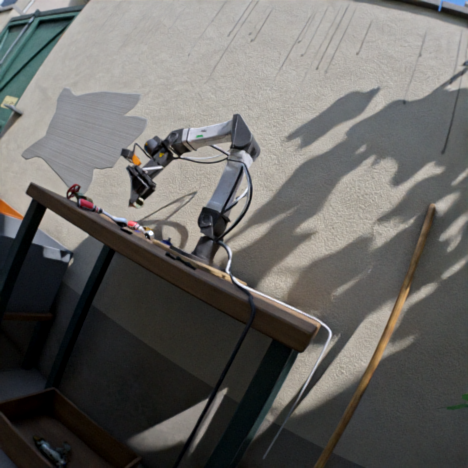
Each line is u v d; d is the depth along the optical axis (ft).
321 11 4.018
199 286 1.902
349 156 3.419
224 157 3.885
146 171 3.263
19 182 5.115
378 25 3.694
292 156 3.621
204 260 2.791
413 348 2.786
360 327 2.991
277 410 3.028
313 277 3.245
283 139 3.705
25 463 2.226
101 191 4.378
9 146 5.542
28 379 3.714
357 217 3.246
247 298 1.944
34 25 7.071
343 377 2.923
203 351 3.405
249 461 2.968
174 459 3.195
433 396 2.610
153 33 4.949
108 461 2.998
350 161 3.403
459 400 2.516
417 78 3.371
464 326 2.674
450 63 3.278
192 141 3.219
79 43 5.664
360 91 3.554
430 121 3.218
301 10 4.125
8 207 4.837
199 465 3.101
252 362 3.223
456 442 2.412
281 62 3.985
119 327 3.787
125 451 2.981
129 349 3.678
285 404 3.021
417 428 2.577
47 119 5.288
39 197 2.547
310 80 3.789
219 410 3.197
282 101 3.833
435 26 3.442
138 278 3.859
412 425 2.600
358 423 2.765
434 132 3.178
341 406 2.857
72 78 5.368
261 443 2.985
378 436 2.673
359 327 2.993
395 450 2.583
